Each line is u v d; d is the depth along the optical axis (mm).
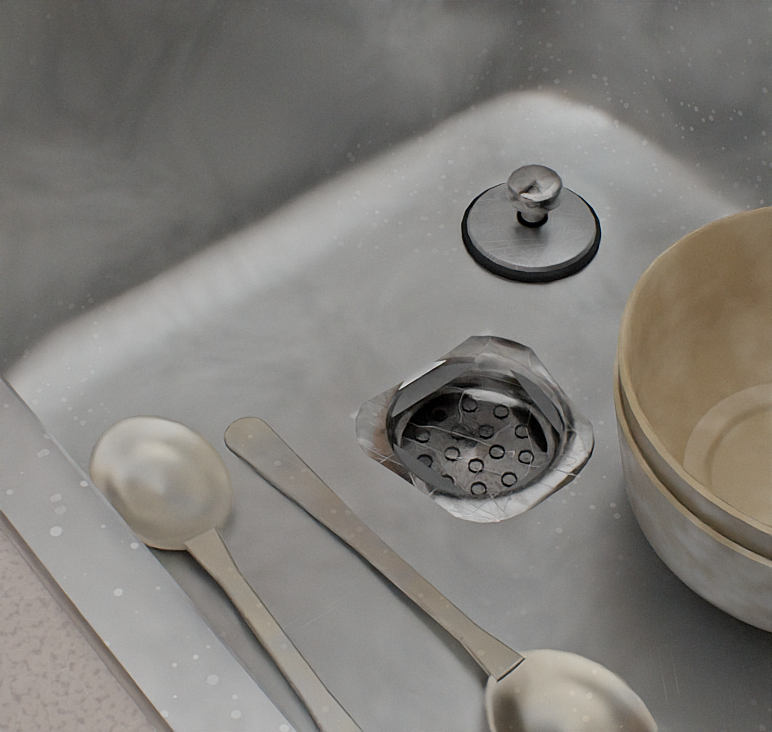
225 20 500
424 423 529
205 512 484
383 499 492
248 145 538
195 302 544
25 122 471
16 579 297
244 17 504
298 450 505
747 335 496
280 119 541
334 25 533
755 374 496
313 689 441
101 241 519
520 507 490
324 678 449
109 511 304
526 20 585
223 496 484
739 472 476
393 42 556
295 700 444
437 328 540
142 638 284
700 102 566
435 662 452
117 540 299
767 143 547
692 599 466
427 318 543
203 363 529
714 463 478
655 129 589
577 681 442
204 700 276
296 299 548
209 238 550
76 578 293
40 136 478
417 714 441
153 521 483
